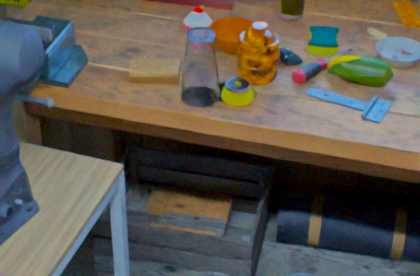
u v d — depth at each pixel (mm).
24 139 2055
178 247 2347
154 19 2147
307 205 2430
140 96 1866
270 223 2584
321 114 1821
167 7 2201
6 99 1464
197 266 2310
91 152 2866
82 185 1692
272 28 2120
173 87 1897
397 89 1904
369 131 1774
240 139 1906
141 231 2279
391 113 1828
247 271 2279
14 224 1585
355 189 2664
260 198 2525
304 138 1771
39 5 2196
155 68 1905
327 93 1881
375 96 1861
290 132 1772
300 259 2462
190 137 1941
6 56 1393
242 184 2538
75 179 1707
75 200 1656
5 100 1465
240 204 2584
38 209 1625
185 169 2552
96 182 1701
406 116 1819
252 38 1856
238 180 2536
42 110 2014
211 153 2729
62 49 1917
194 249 2275
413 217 2393
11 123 1535
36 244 1556
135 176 2582
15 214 1604
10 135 1541
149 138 2763
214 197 2553
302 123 1793
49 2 2210
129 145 2557
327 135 1760
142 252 2325
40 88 1888
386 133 1769
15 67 1400
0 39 1395
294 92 1889
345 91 1895
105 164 1747
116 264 1891
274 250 2490
